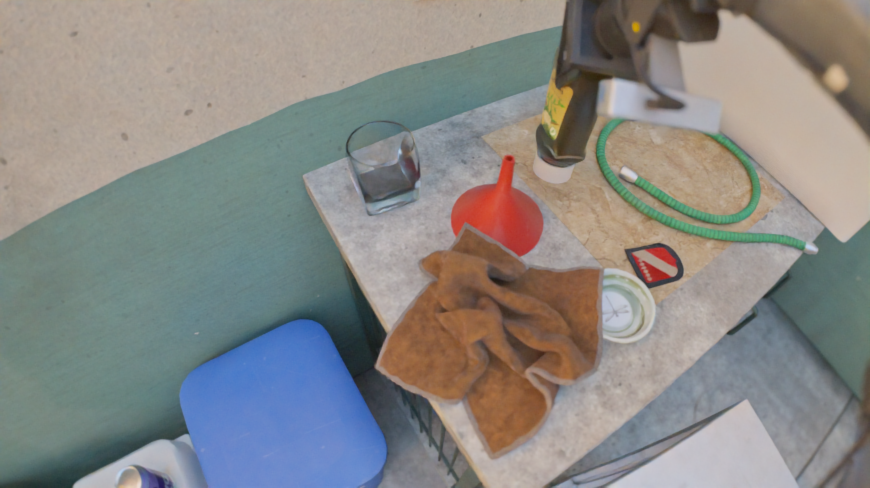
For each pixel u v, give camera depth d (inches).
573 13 13.75
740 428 17.43
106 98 14.84
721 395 49.81
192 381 28.53
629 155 26.21
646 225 23.03
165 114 17.02
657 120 11.24
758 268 21.72
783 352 53.17
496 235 20.99
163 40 14.73
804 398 49.10
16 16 10.53
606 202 23.85
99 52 13.43
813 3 6.21
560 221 23.01
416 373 17.91
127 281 22.00
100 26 12.80
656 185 24.83
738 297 20.62
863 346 46.10
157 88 15.97
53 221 16.73
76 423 27.59
